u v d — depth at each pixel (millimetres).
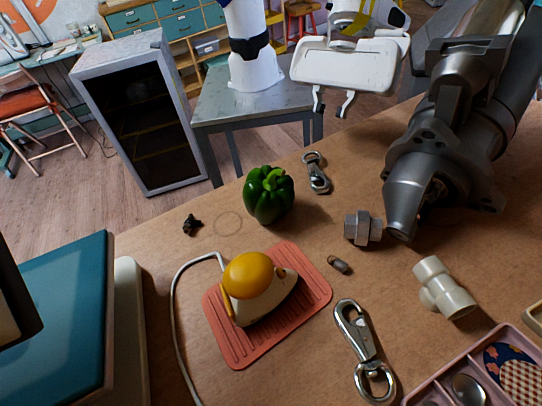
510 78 348
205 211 512
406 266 376
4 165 2345
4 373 264
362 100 2334
